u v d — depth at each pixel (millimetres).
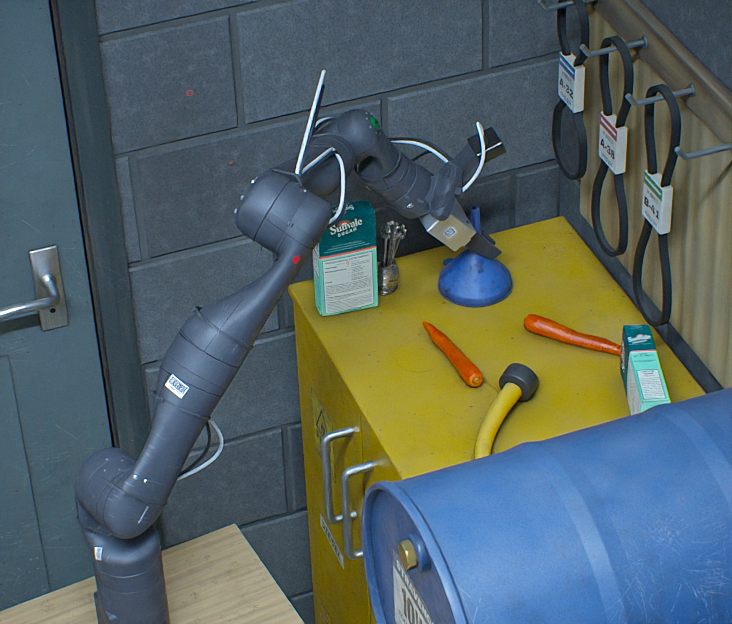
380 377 3059
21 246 3110
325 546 3466
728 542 2453
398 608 2640
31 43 2920
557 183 3409
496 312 3171
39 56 2937
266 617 2942
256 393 3441
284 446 3538
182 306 3282
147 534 2788
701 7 2771
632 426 2570
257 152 3164
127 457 2733
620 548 2425
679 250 3005
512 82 3259
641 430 2555
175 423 2675
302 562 3707
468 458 2913
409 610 2590
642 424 2571
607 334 3119
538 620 2387
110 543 2769
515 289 3214
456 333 3134
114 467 2707
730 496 2471
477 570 2391
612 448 2523
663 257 2928
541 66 3261
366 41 3117
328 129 2945
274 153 3176
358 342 3126
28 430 3315
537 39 3228
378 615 2721
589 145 3226
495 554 2403
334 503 3328
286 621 2934
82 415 3337
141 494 2685
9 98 2958
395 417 2988
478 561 2396
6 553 3444
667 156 2965
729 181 2797
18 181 3043
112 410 3350
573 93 3073
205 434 3453
